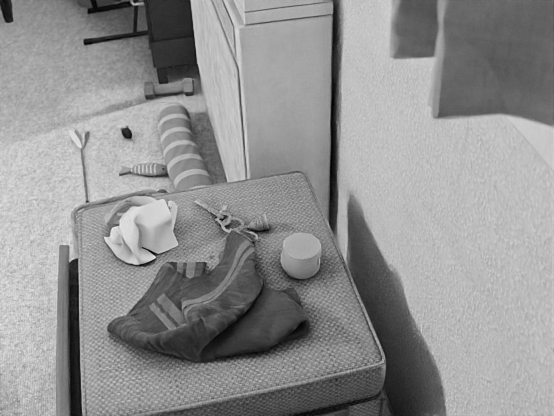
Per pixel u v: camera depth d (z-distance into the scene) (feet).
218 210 3.471
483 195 2.160
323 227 3.359
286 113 3.702
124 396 2.612
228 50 3.662
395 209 3.094
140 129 6.429
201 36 5.362
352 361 2.725
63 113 6.724
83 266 3.201
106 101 6.866
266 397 2.655
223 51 3.912
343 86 3.587
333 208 4.329
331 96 3.709
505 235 2.051
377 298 3.657
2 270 4.996
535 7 0.865
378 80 3.000
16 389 4.148
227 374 2.686
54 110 6.780
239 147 3.939
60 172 5.943
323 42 3.464
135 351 2.781
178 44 6.766
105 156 6.106
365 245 3.718
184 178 5.438
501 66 0.944
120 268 3.164
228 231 3.298
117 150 6.172
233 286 2.927
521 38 0.905
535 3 0.860
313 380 2.673
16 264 5.044
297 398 2.702
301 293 3.010
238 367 2.711
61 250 3.663
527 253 1.928
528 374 2.031
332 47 3.658
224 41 3.772
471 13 0.883
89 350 2.798
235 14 3.405
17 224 5.409
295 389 2.672
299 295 3.001
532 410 2.034
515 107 0.986
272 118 3.702
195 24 5.811
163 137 5.977
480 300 2.318
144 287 3.064
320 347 2.777
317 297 2.989
